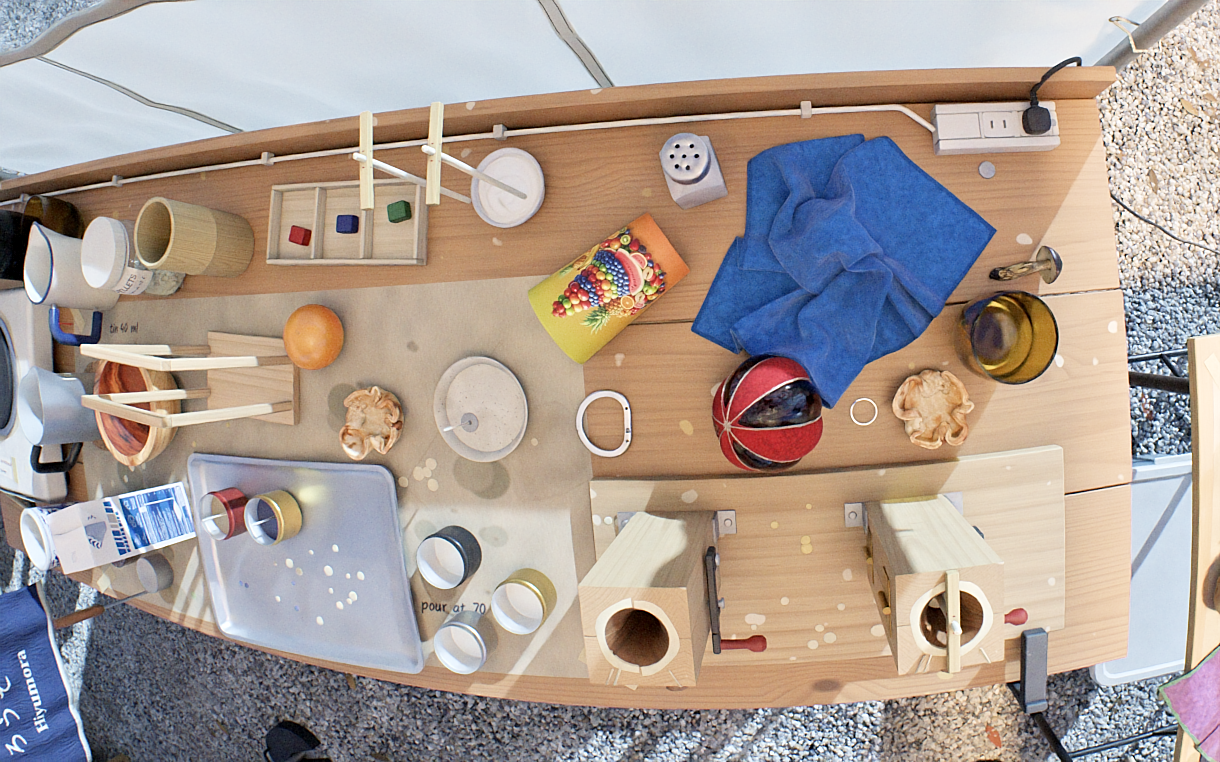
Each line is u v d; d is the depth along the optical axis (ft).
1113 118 4.813
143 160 1.901
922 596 1.272
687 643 1.255
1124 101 4.894
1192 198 4.734
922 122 2.041
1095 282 2.020
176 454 1.899
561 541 1.896
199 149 1.905
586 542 1.897
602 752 4.101
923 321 1.947
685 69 2.658
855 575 1.834
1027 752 4.107
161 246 1.725
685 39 2.339
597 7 1.995
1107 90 4.846
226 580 1.830
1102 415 1.959
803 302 1.998
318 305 1.886
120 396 1.458
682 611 1.266
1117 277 2.022
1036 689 1.725
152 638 4.061
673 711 4.188
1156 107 4.828
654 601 1.268
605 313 1.782
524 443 1.940
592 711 4.179
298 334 1.787
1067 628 1.857
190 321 1.976
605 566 1.395
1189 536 3.580
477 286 2.008
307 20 1.757
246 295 1.994
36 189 1.980
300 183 1.986
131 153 1.904
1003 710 4.168
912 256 2.021
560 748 4.104
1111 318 2.003
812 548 1.844
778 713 4.190
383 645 1.821
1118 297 2.013
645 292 1.825
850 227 1.832
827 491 1.871
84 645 3.963
